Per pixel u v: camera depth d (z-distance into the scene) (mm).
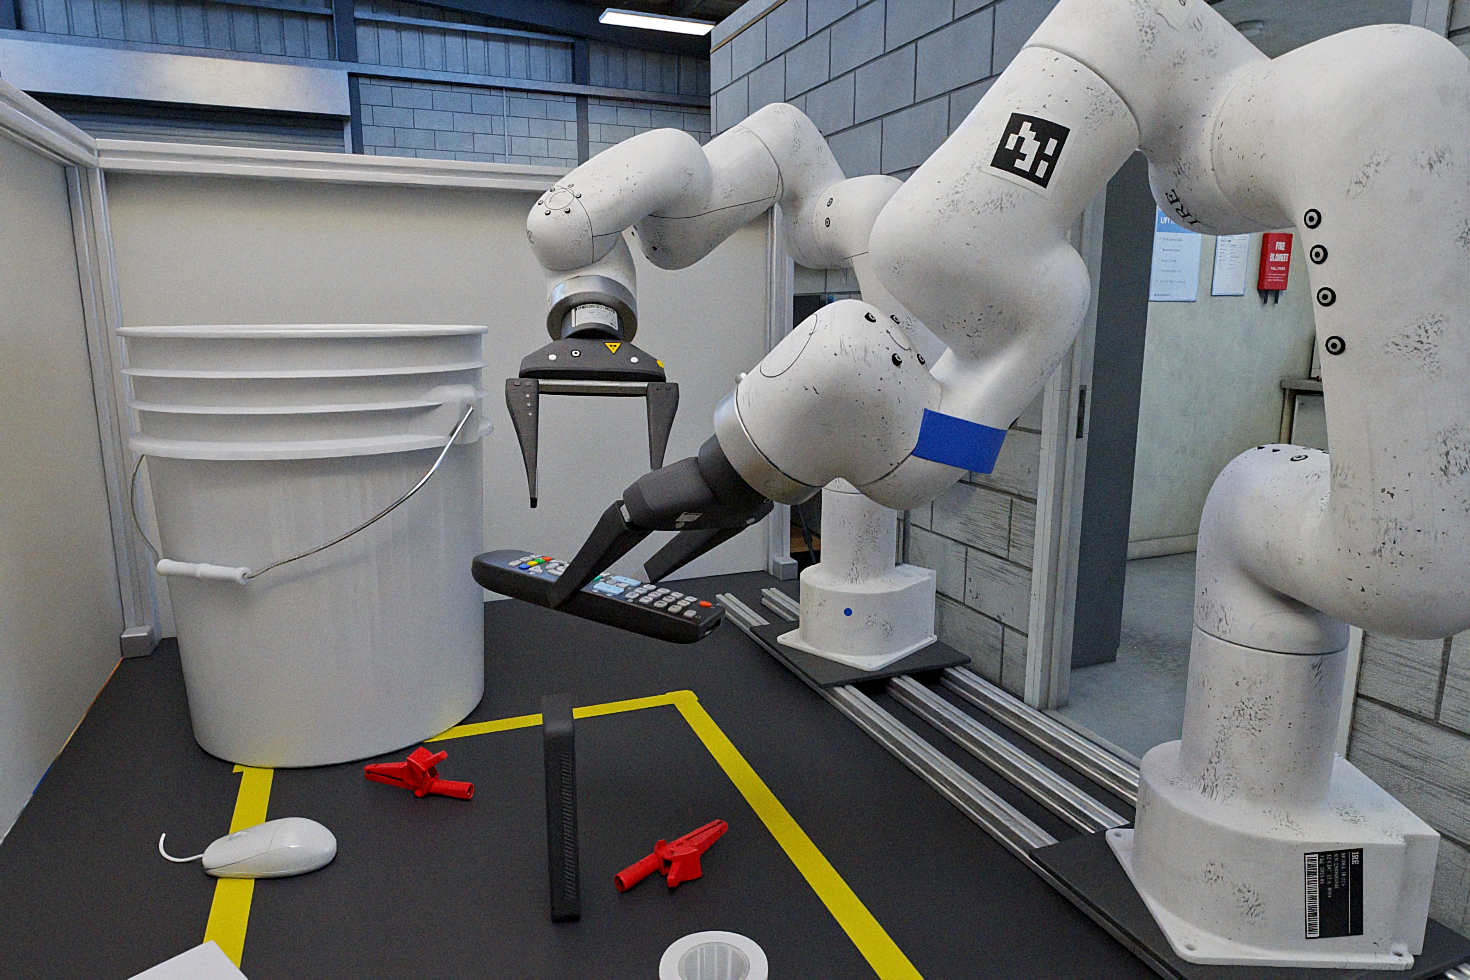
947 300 471
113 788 750
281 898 611
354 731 786
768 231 1282
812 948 565
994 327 475
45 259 872
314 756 779
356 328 977
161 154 988
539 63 11495
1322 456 485
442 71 10915
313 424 721
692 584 1312
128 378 1023
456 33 11076
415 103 10860
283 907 602
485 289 1161
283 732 771
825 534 975
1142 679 3254
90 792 744
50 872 638
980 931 580
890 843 676
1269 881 509
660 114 11986
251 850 629
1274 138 397
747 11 4706
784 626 1061
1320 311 393
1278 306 4923
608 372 737
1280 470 491
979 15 3037
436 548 808
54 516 843
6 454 741
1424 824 518
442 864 649
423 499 788
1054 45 452
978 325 477
